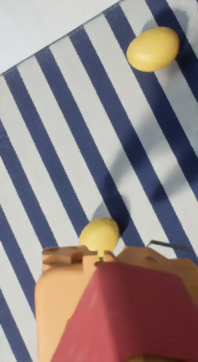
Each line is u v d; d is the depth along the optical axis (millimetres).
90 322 68
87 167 251
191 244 236
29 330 264
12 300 267
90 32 249
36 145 260
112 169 247
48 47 257
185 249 149
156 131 239
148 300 66
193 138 234
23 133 262
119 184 246
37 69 259
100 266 76
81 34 251
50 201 258
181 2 234
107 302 64
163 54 214
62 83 254
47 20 258
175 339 57
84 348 66
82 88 251
